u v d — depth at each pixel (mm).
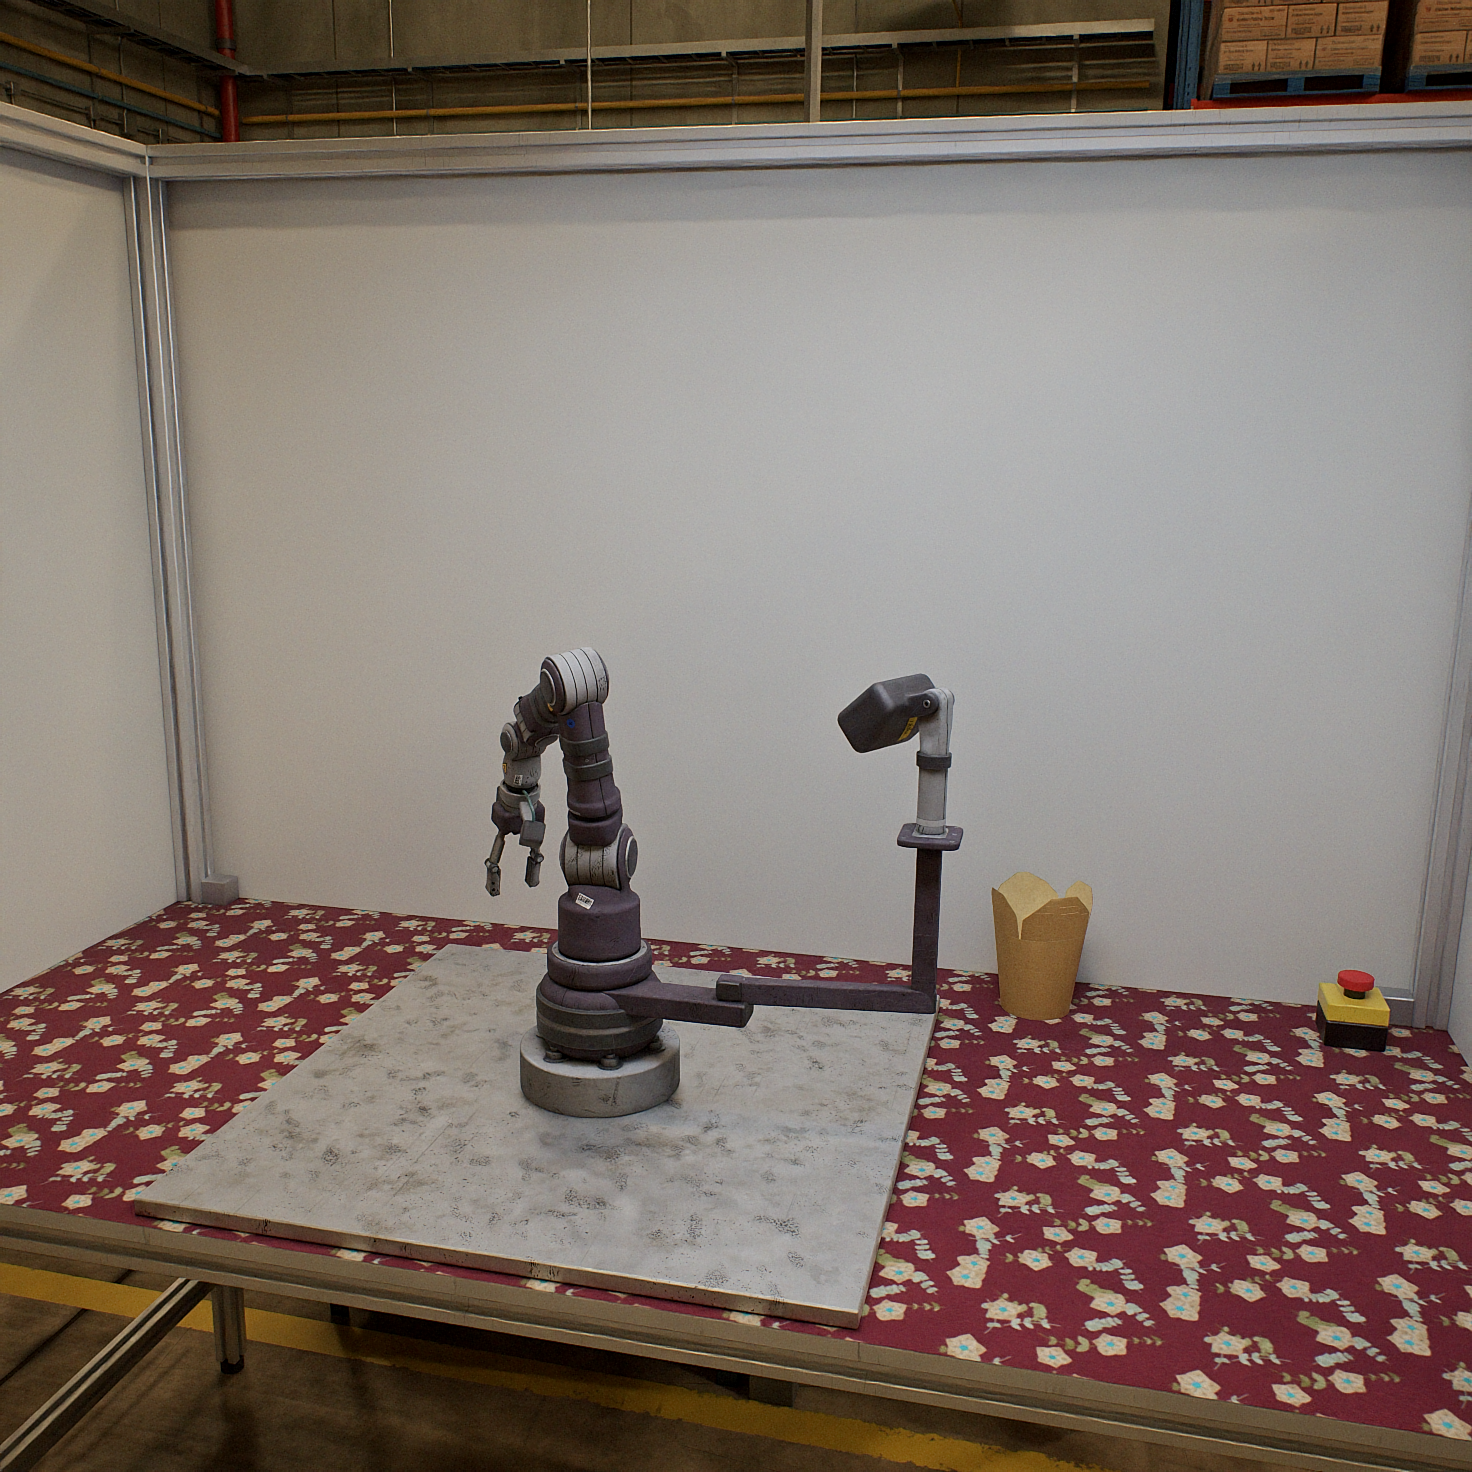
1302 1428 1043
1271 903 1765
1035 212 1661
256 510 1978
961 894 1856
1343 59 9086
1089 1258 1231
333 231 1867
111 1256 1287
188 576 2010
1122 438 1691
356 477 1933
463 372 1866
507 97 13029
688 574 1852
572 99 12887
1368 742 1698
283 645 2013
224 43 13139
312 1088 1482
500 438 1873
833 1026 1653
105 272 1859
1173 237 1632
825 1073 1533
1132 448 1691
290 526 1971
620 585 1877
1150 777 1767
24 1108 1468
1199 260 1631
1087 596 1739
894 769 1842
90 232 1826
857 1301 1135
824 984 1407
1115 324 1666
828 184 1709
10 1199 1298
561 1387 2238
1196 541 1696
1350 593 1668
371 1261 1211
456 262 1837
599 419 1836
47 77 11201
